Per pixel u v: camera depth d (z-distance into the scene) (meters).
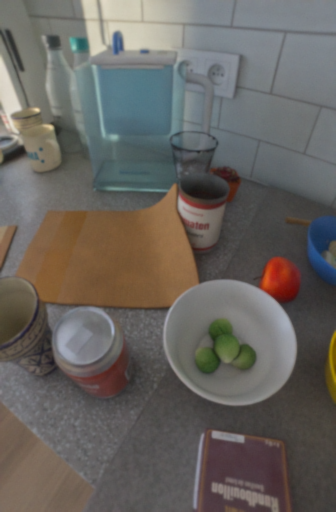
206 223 0.378
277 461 0.215
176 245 0.392
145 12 0.453
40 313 0.223
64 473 0.861
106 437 0.245
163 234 0.423
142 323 0.340
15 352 0.205
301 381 0.288
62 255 0.411
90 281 0.379
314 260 0.365
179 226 0.390
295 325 0.341
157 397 0.276
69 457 0.231
